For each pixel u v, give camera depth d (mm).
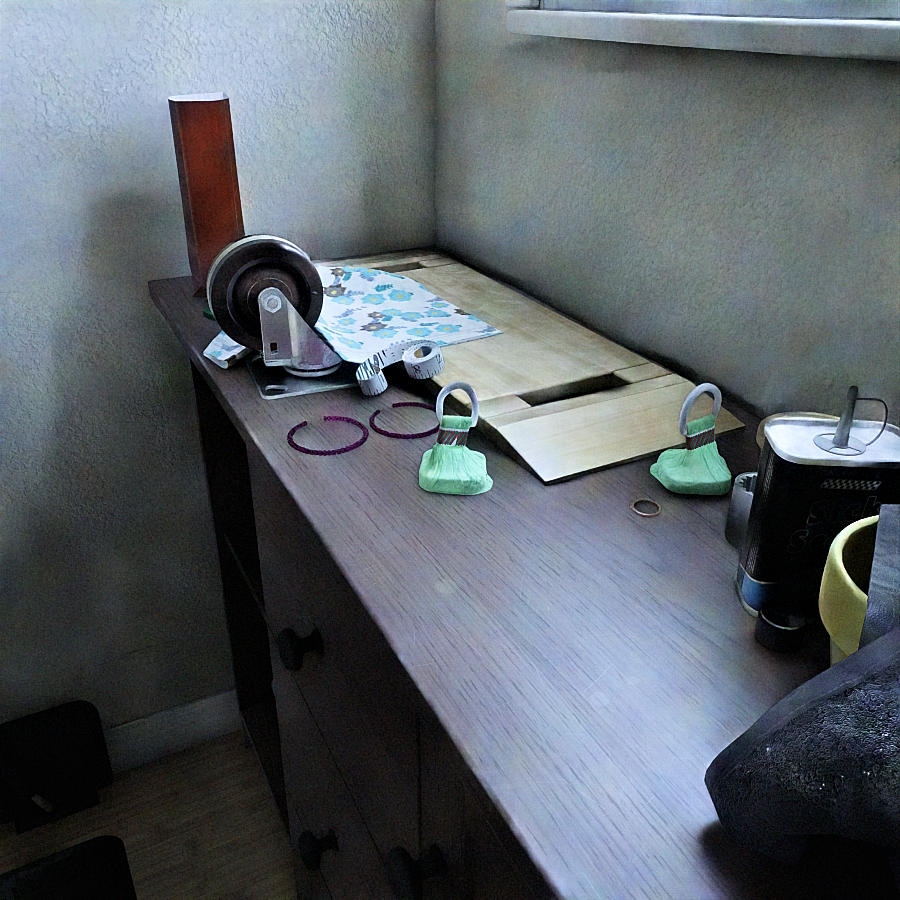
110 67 975
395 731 544
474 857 482
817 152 646
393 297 942
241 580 1280
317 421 718
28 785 1169
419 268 1083
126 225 1052
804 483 451
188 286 1040
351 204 1171
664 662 462
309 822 898
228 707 1432
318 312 771
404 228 1222
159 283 1050
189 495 1245
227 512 1220
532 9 926
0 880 950
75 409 1118
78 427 1130
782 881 351
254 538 1208
